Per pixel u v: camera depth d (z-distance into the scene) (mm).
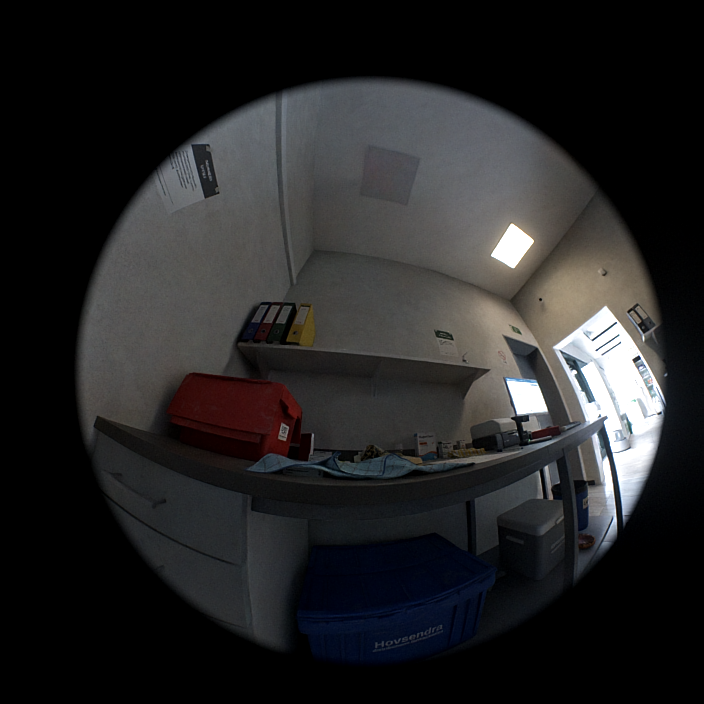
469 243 1763
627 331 631
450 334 1488
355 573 322
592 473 865
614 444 1130
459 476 228
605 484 648
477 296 2152
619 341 2295
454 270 2191
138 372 223
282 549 262
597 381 1815
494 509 753
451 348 1389
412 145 807
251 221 586
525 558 321
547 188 755
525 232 1386
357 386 1042
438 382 1177
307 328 912
